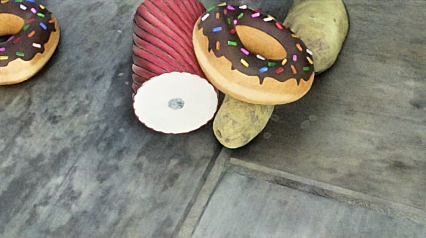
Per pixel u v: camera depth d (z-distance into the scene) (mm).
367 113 680
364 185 627
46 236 607
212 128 676
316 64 682
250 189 629
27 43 702
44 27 715
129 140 670
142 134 674
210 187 636
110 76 725
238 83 606
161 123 663
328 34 683
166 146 664
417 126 667
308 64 638
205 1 794
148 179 640
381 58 726
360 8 776
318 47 678
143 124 682
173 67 629
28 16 730
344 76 712
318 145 658
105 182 640
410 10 771
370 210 610
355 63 723
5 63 697
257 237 597
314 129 670
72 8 796
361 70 716
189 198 625
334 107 686
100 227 610
